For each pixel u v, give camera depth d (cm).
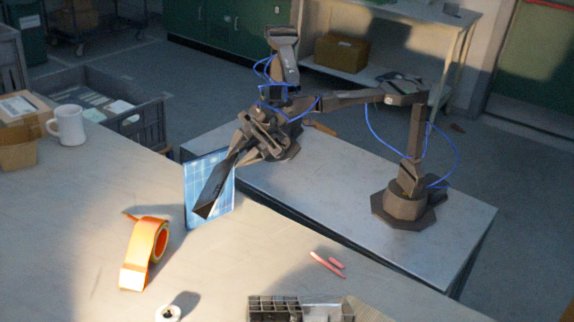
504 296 223.9
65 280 110.9
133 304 106.8
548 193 303.8
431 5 355.1
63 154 155.8
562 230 271.6
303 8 373.6
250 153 113.2
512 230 267.8
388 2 349.5
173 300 108.8
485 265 241.2
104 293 108.7
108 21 504.4
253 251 124.8
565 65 352.4
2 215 128.0
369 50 394.6
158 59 442.3
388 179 164.2
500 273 237.1
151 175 150.0
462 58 366.0
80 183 143.3
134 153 160.0
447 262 131.0
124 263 117.2
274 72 162.8
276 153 112.2
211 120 348.9
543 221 277.5
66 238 122.8
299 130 187.0
